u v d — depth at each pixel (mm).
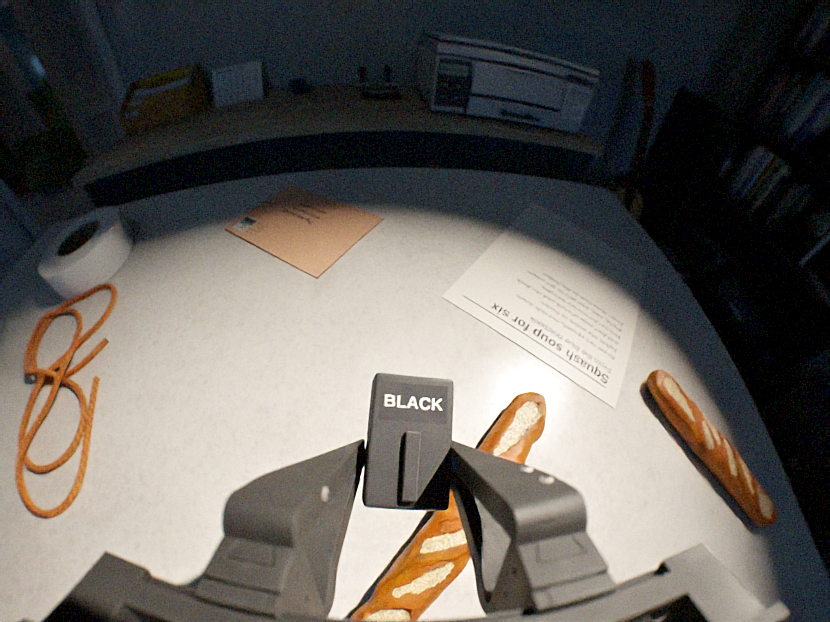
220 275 322
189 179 611
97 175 487
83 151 2022
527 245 391
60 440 180
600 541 187
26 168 1615
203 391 240
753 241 842
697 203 989
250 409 237
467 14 681
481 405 258
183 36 566
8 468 146
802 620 106
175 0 470
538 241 400
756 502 172
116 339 257
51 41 1010
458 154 699
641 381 281
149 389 232
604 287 360
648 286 376
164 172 572
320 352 276
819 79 343
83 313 270
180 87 606
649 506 202
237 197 422
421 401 124
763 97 525
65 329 253
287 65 750
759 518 166
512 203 456
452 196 449
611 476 221
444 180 478
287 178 458
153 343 261
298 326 290
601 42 730
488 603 69
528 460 230
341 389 257
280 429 230
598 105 952
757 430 243
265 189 436
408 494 106
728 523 181
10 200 751
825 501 355
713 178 831
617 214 491
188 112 647
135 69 585
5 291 273
